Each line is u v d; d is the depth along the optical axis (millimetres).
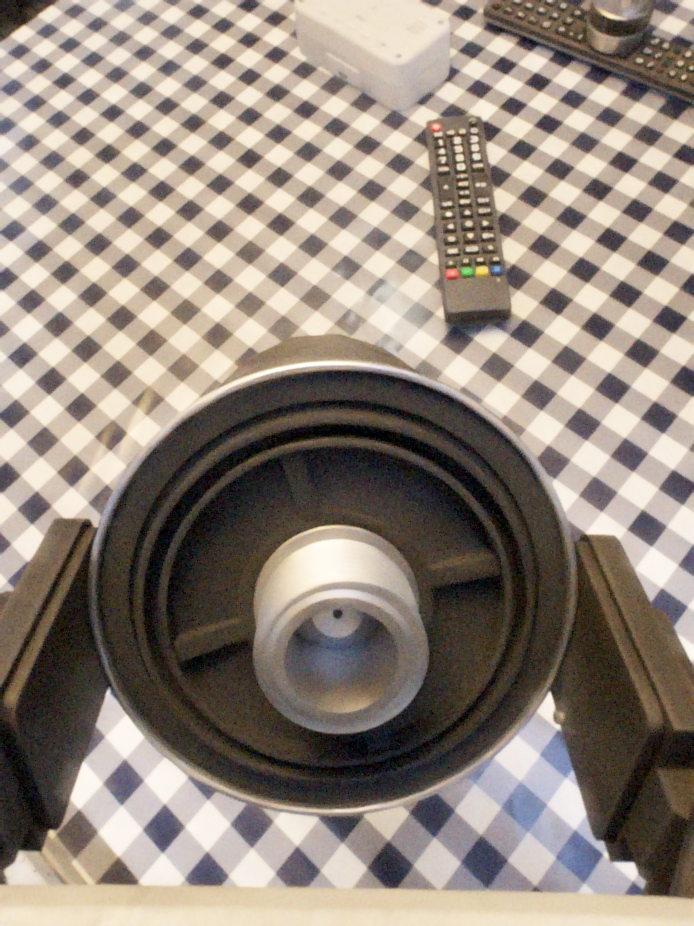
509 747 391
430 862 372
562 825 373
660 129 562
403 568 111
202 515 110
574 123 573
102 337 528
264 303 528
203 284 540
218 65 639
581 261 517
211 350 515
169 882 379
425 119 589
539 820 375
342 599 93
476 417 107
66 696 103
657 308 496
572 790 380
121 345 524
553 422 468
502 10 612
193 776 117
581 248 522
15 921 54
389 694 97
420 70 573
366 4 587
